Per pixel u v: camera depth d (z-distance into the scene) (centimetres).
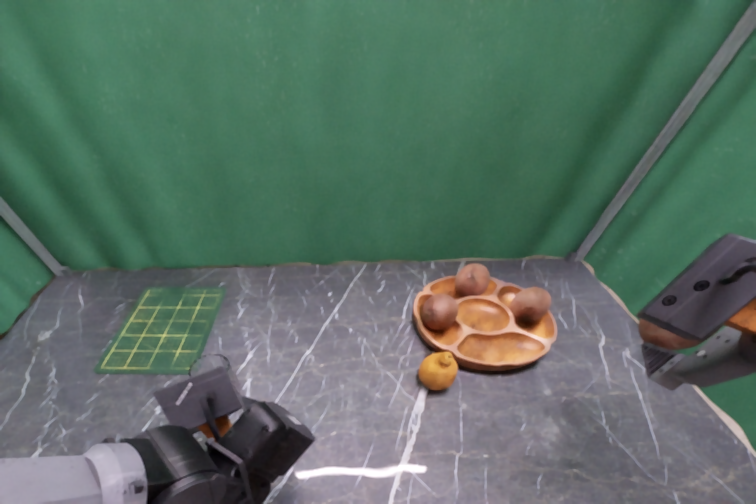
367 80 50.6
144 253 75.3
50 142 55.6
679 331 23.3
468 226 71.6
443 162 60.2
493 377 55.9
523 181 63.7
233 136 55.8
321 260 77.0
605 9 44.6
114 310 68.6
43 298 71.6
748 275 20.6
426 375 50.8
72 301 70.7
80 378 57.1
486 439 48.5
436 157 59.7
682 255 55.6
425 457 46.9
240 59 47.9
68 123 54.0
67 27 44.3
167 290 72.3
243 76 49.5
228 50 47.0
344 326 64.4
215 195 64.5
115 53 47.0
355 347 60.8
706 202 52.1
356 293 71.0
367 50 47.8
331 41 46.4
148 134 55.5
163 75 49.3
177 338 62.7
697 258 22.8
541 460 46.3
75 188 62.1
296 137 56.7
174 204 65.6
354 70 49.6
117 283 74.6
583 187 65.7
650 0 43.7
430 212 68.2
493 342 58.7
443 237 73.4
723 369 25.5
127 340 62.6
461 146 58.0
